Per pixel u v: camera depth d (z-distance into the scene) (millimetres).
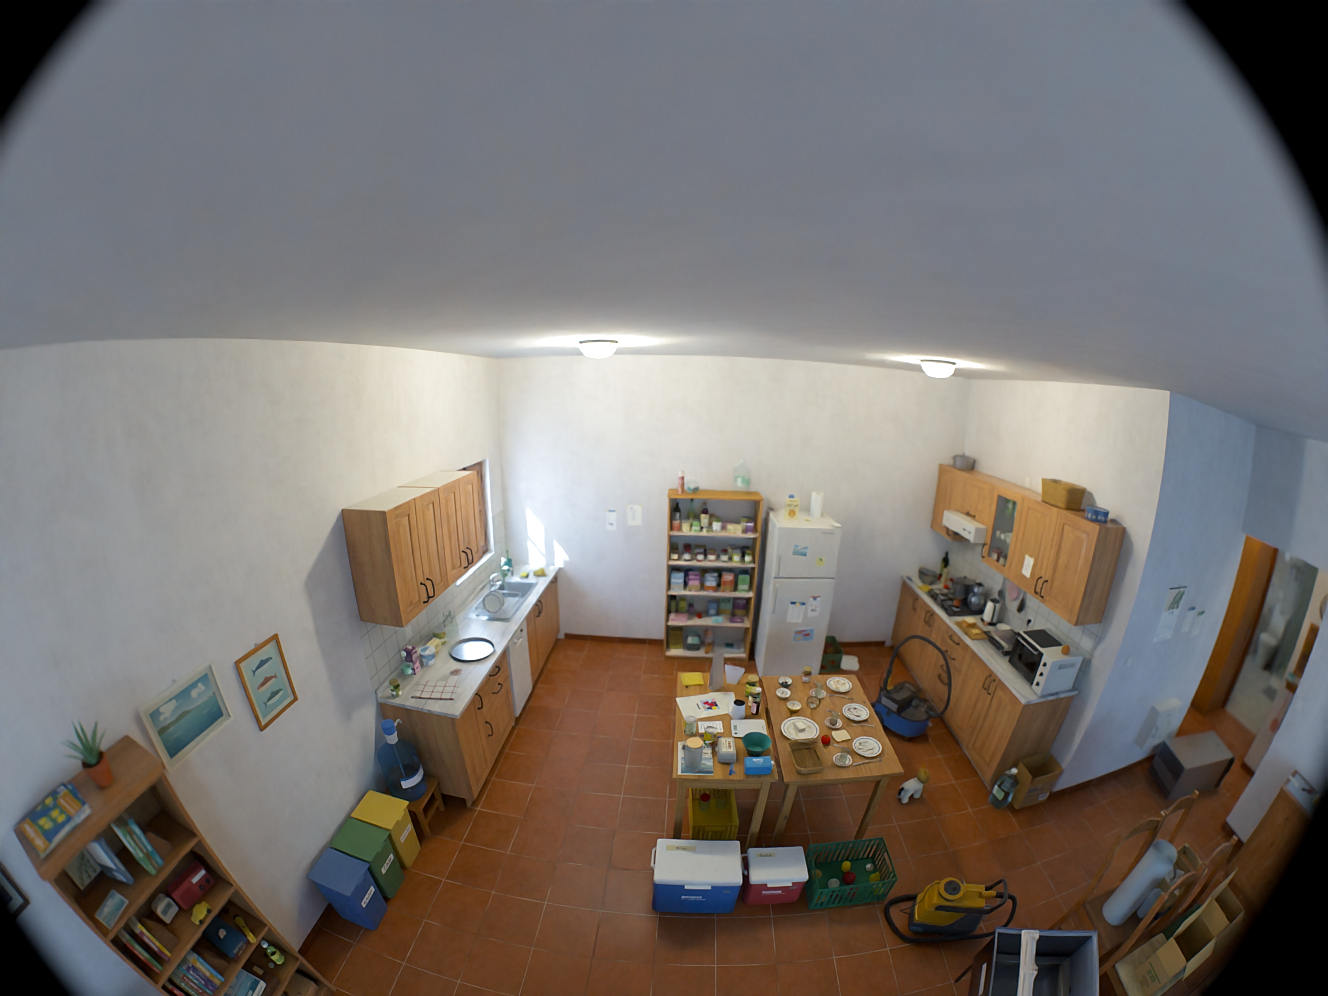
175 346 1202
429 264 1021
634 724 3929
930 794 2798
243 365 1598
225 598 1552
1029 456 3266
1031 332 1324
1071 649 2443
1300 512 996
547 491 4987
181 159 284
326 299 1209
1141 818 1748
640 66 333
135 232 384
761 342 2985
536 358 4663
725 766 2457
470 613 3971
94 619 872
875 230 734
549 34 276
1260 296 265
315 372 2106
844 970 1611
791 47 281
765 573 4604
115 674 929
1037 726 2500
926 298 1195
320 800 1990
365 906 1739
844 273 1078
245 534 1690
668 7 243
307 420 2086
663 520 4940
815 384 4454
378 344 2568
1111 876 1457
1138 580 1941
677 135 477
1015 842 2121
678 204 720
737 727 2770
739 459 4712
